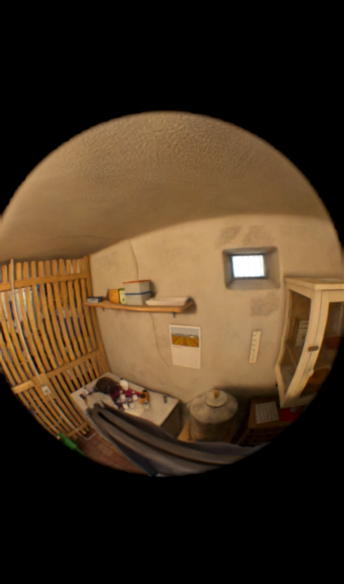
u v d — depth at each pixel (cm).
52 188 25.6
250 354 79.6
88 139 13.4
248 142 15.3
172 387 118.0
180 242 94.9
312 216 42.5
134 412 89.2
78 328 133.8
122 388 121.1
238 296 81.3
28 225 38.6
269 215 61.1
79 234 76.1
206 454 10.3
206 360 97.5
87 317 145.6
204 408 71.5
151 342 120.1
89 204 45.4
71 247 98.6
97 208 50.6
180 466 8.7
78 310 136.0
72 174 23.8
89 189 35.0
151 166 30.3
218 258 84.3
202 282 91.7
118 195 44.3
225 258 89.6
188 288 96.8
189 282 95.9
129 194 45.5
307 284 34.8
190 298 97.0
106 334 151.1
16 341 67.9
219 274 85.4
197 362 100.4
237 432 84.0
